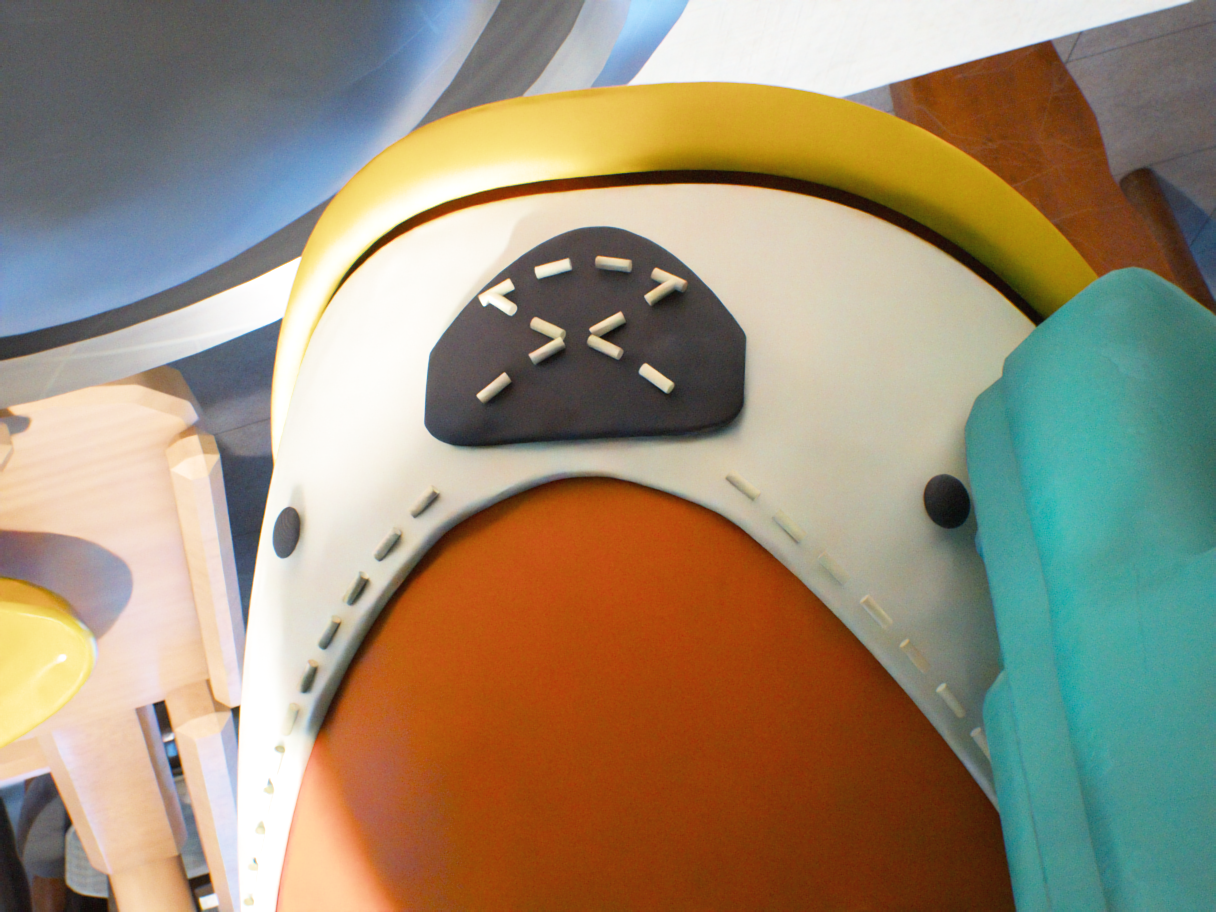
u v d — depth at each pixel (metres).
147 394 0.627
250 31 0.197
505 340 0.140
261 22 0.196
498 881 0.141
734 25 0.581
